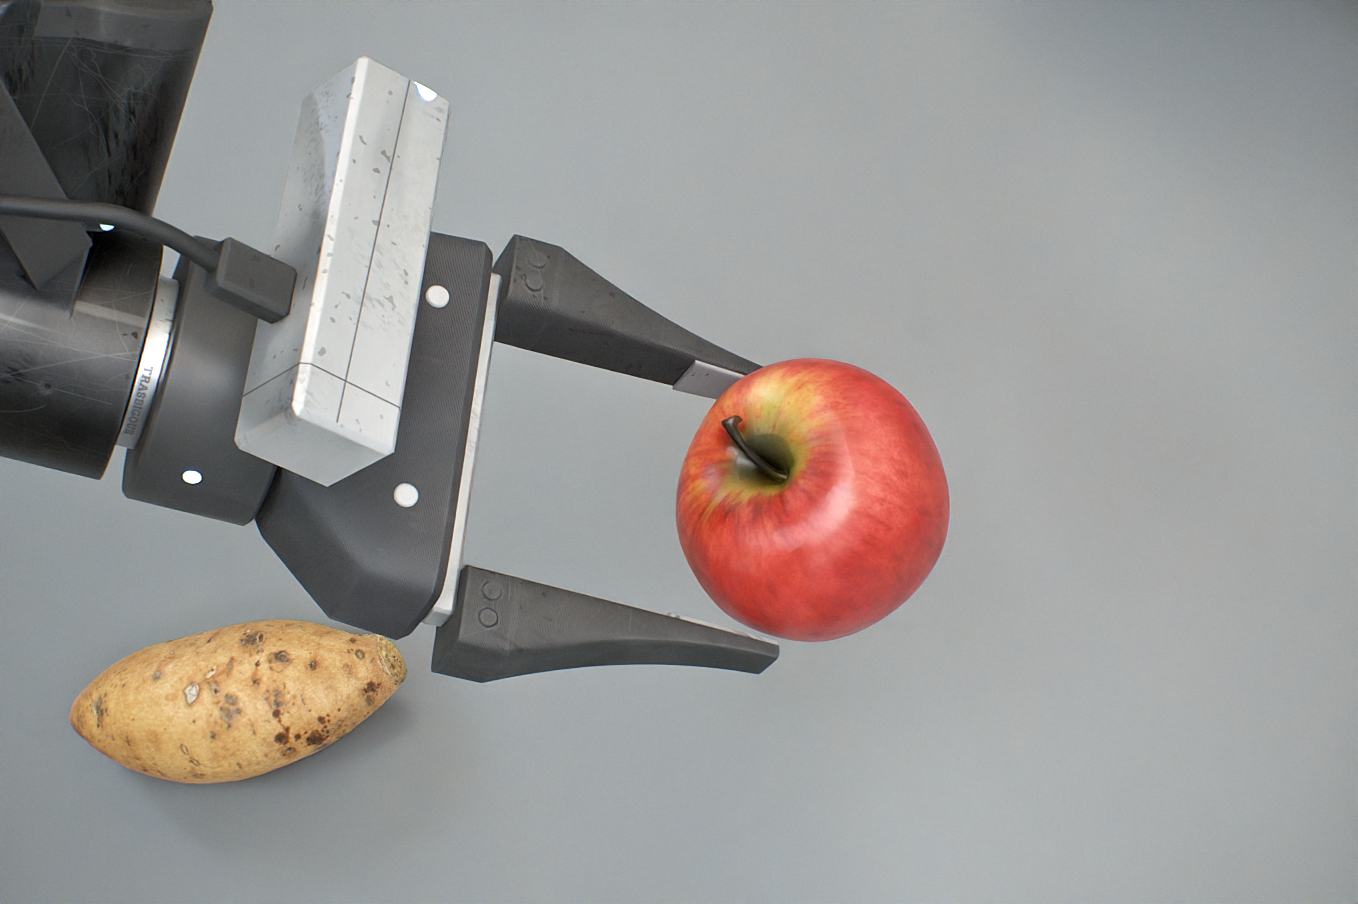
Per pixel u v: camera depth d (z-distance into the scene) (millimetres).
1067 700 750
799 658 777
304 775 800
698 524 579
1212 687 741
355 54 925
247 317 542
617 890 758
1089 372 796
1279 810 719
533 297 596
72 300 529
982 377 804
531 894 764
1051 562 771
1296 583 748
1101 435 785
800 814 754
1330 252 794
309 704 766
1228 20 841
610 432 828
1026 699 753
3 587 859
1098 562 767
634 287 851
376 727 801
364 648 778
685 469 588
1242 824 720
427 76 912
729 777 765
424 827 782
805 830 752
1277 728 730
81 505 866
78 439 540
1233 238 805
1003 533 779
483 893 768
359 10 934
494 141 892
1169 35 844
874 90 863
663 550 805
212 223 907
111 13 501
